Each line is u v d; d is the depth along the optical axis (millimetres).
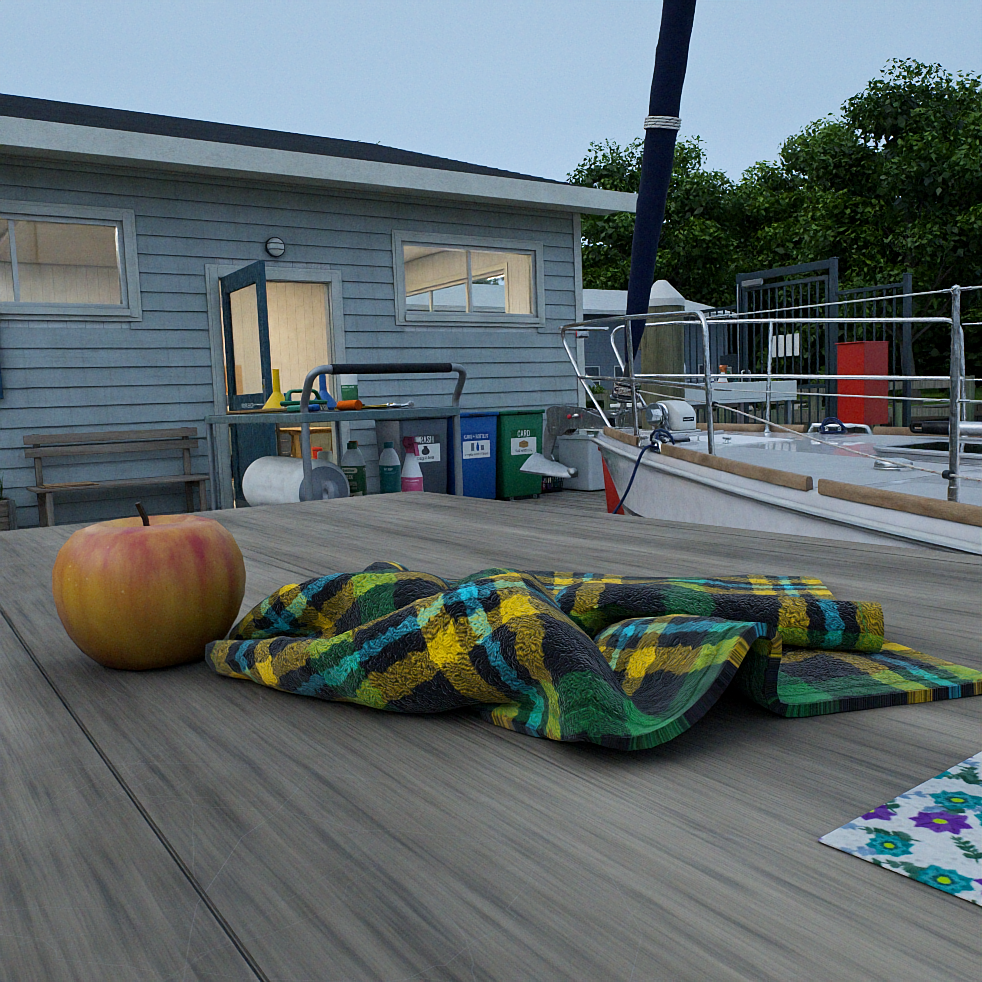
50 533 835
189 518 401
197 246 7744
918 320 5004
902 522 2608
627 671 318
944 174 34205
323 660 311
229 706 326
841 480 3260
